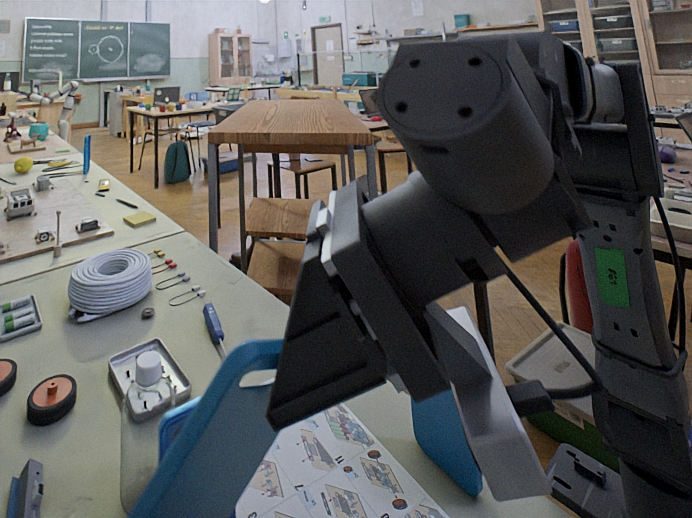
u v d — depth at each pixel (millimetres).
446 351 212
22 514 413
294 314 226
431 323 216
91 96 7909
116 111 6762
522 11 6037
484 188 176
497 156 167
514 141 166
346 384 214
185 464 208
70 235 1097
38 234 1072
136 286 787
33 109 5219
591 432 1143
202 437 209
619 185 368
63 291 844
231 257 2326
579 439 1175
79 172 1796
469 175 174
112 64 8134
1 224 1188
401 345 187
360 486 442
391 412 534
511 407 186
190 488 217
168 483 207
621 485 426
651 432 366
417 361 184
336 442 494
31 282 884
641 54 4563
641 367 367
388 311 190
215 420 210
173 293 826
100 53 8031
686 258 977
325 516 414
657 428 364
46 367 631
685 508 360
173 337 693
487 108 164
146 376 447
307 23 9897
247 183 3919
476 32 6568
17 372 623
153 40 8680
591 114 289
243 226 1684
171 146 4049
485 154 166
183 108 4283
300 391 221
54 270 933
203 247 1029
